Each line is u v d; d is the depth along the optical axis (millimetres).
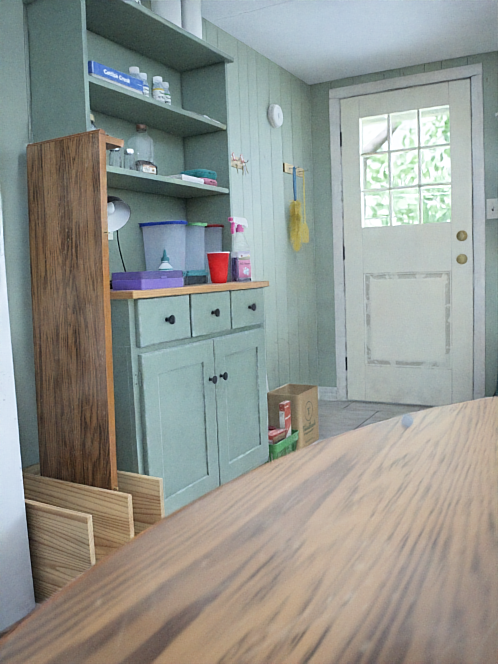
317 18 2849
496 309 3498
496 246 3460
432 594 258
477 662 210
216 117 2536
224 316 2232
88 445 1740
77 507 1728
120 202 1962
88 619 248
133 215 2345
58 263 1747
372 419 3514
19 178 1884
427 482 394
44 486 1789
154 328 1864
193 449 2077
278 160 3520
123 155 2285
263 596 263
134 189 2317
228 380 2279
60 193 1724
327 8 2738
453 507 351
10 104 1843
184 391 2024
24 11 1876
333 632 234
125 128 2292
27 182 1789
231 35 3021
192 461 2073
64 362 1763
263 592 266
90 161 1659
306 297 3913
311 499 374
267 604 256
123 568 293
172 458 1969
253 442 2464
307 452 471
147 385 1838
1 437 1500
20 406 1905
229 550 309
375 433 516
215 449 2191
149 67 2410
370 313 3884
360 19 2874
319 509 358
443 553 295
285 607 253
